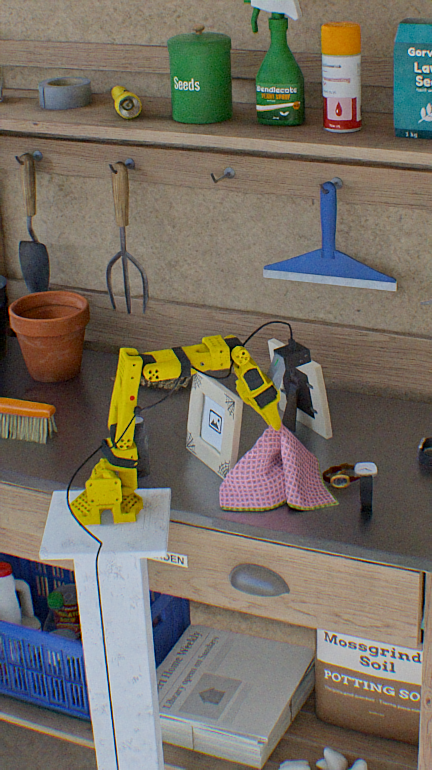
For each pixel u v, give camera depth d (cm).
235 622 281.1
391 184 229.7
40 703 253.0
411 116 209.9
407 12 221.8
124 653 198.0
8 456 222.7
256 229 247.8
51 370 249.2
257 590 200.2
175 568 209.3
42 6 252.3
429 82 206.9
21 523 220.8
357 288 242.7
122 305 262.6
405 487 208.0
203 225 252.5
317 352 246.9
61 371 249.8
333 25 212.8
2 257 273.5
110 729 203.1
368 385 248.2
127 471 197.3
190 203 252.2
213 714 240.2
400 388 241.8
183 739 241.6
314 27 229.9
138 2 243.1
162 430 230.3
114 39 247.8
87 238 265.1
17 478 216.9
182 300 260.0
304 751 239.9
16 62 255.6
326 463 216.7
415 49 206.0
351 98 214.7
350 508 202.6
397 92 209.4
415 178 227.4
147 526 193.5
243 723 237.4
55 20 252.1
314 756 238.4
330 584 197.2
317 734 244.4
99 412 237.9
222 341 197.1
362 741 241.8
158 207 255.5
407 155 204.1
